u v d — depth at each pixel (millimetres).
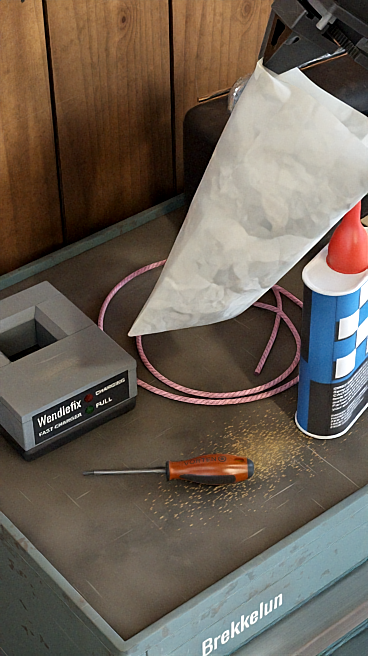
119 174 1430
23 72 1277
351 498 1109
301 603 1137
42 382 1150
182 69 1413
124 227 1431
